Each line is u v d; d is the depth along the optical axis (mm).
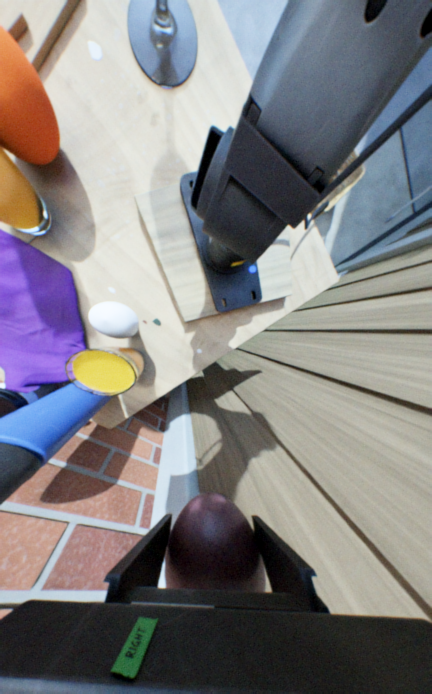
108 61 152
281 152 83
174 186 187
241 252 140
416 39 56
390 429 226
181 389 835
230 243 135
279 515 222
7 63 116
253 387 497
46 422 172
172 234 208
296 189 91
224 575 75
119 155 181
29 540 189
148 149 181
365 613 137
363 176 789
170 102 167
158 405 687
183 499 295
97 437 360
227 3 542
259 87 70
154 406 653
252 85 71
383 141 69
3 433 143
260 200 100
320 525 192
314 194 91
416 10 53
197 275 233
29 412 175
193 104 169
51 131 147
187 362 319
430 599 122
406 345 315
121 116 168
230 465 321
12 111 129
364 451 216
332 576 160
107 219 206
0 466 124
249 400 456
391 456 197
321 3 54
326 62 62
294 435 293
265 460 297
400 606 131
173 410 668
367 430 241
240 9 549
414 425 214
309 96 68
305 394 366
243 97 170
